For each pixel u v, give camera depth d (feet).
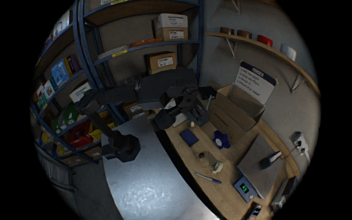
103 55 1.407
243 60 1.413
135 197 0.873
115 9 0.809
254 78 1.349
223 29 1.057
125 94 0.514
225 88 1.414
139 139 1.776
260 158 0.855
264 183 0.495
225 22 1.216
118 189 0.921
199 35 1.999
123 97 0.531
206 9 1.319
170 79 0.489
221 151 1.283
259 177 0.625
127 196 0.856
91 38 1.357
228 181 0.876
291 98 0.594
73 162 2.087
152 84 0.492
